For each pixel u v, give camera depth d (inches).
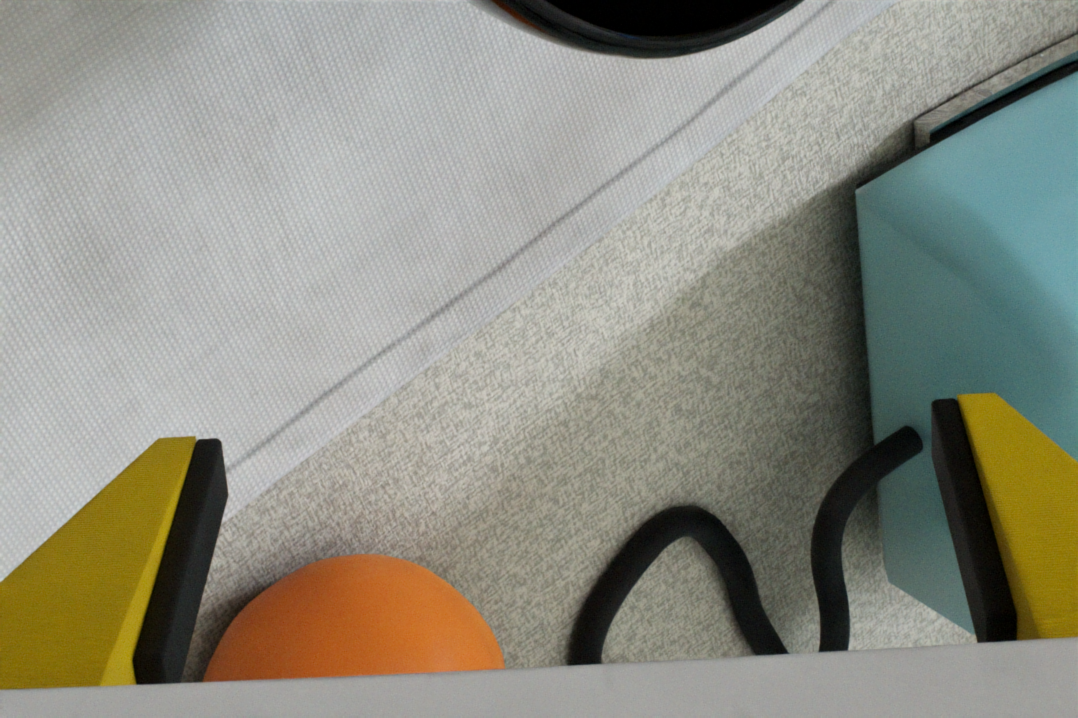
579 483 22.28
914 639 26.67
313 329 19.46
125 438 18.83
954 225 21.63
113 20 17.09
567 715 4.63
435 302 20.09
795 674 4.70
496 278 20.38
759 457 23.64
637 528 23.05
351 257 19.37
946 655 4.72
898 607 26.20
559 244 20.63
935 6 22.23
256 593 20.52
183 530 7.32
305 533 20.54
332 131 18.70
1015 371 21.25
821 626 23.93
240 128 18.18
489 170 19.81
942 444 7.50
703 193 21.53
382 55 18.66
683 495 23.23
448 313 20.24
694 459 23.09
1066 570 6.56
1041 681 4.62
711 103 20.94
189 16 17.46
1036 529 6.81
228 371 19.14
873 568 25.60
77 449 18.61
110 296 18.16
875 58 22.06
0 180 17.13
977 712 4.55
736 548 23.65
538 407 21.52
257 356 19.24
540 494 22.04
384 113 18.92
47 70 16.96
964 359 21.72
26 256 17.55
